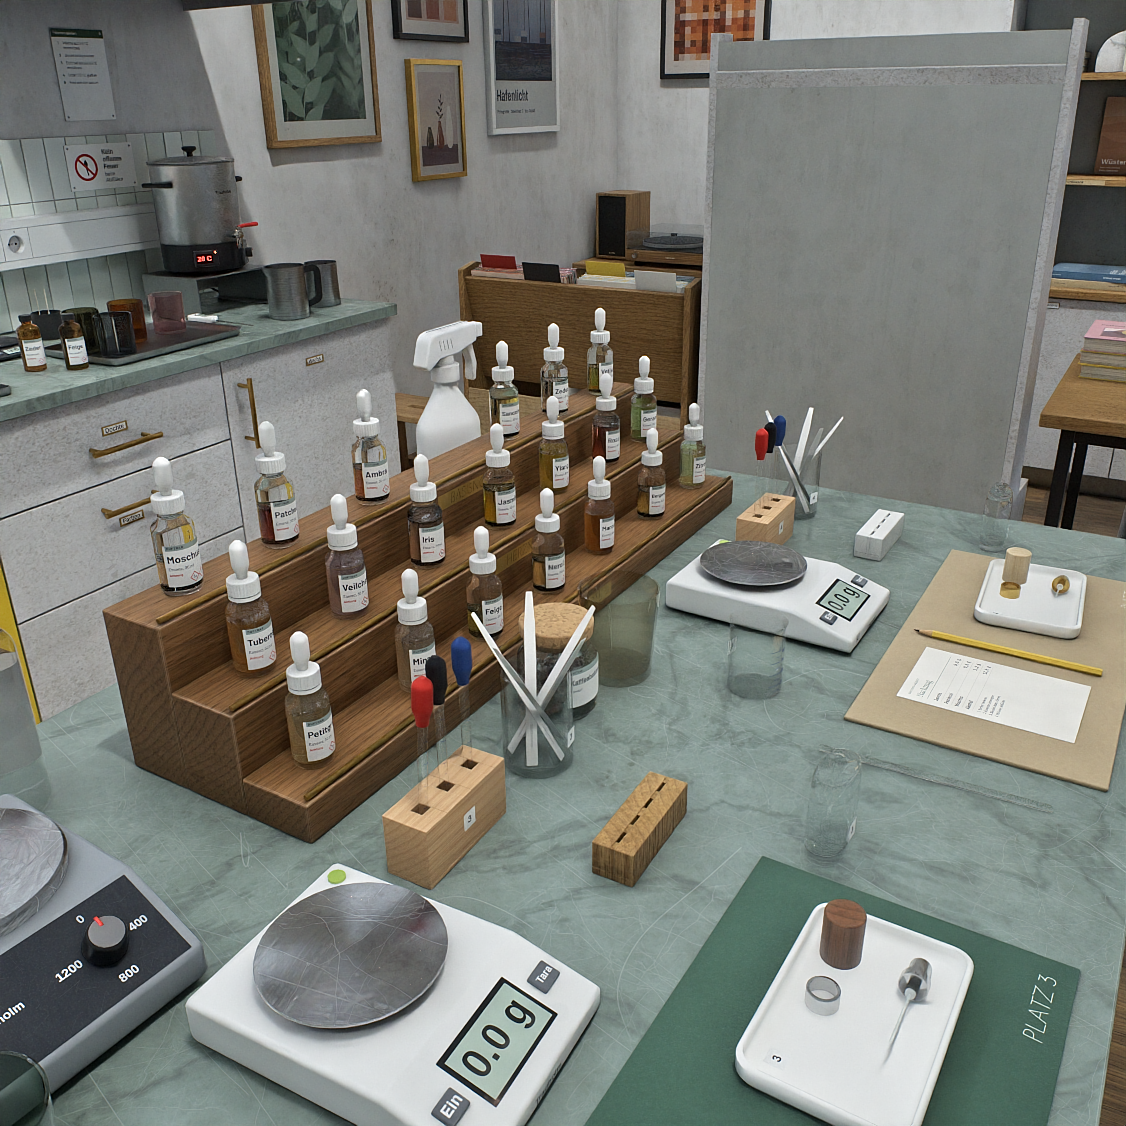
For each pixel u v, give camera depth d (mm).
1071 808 785
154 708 806
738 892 703
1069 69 2071
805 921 677
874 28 4141
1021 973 633
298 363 2570
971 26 3964
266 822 780
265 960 594
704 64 4517
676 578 1088
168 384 2249
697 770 838
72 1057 566
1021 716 894
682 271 4426
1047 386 3868
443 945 603
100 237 2612
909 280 2375
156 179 2578
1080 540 1255
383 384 2862
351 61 3299
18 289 2520
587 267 2851
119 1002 588
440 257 3915
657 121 4739
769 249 2518
